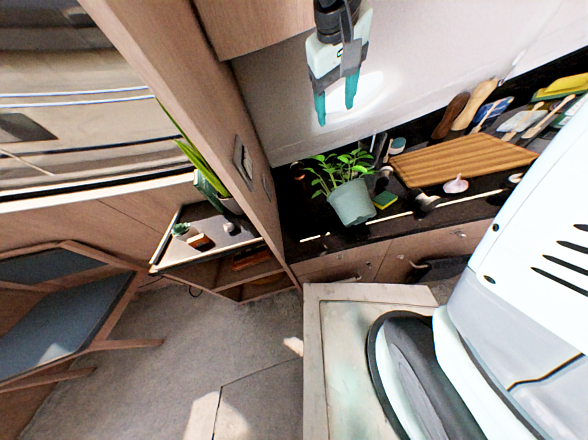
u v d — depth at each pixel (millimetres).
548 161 69
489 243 89
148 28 233
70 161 2802
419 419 200
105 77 2298
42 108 2454
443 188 671
